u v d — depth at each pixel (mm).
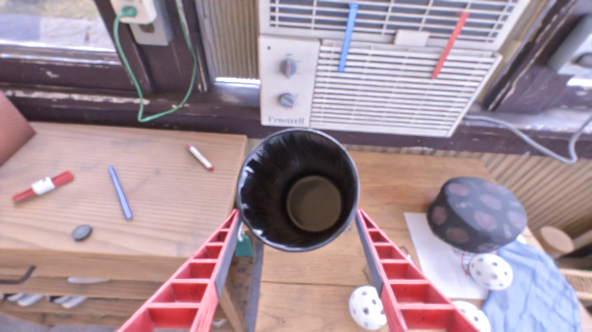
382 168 785
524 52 612
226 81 723
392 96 540
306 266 557
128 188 553
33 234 468
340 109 571
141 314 114
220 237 168
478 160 839
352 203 195
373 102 553
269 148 204
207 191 560
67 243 460
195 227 497
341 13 447
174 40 596
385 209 677
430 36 471
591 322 512
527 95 676
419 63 486
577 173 893
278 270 547
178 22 567
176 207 527
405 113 576
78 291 708
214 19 613
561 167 873
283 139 199
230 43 658
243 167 186
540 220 1120
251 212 199
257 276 1247
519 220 560
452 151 831
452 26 454
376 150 838
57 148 625
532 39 597
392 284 126
